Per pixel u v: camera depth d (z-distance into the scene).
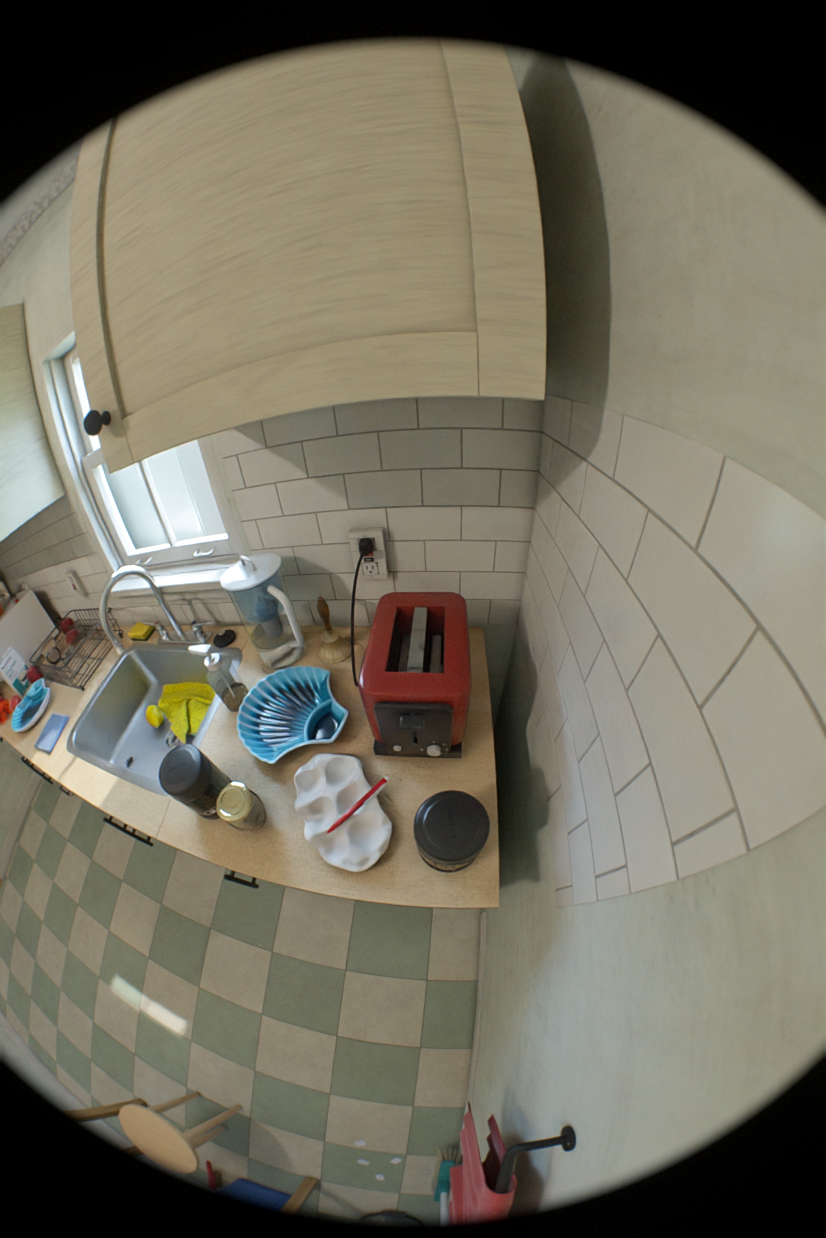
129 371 0.210
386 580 0.767
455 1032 0.597
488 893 0.390
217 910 0.945
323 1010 0.670
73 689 0.725
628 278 0.144
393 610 0.598
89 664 0.811
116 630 0.901
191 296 0.167
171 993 0.583
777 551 0.099
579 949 0.251
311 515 0.666
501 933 0.638
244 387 0.239
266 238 0.137
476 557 0.706
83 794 0.475
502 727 0.989
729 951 0.070
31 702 0.661
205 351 0.213
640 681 0.254
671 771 0.191
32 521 0.650
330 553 0.728
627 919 0.190
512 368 0.220
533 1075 0.173
